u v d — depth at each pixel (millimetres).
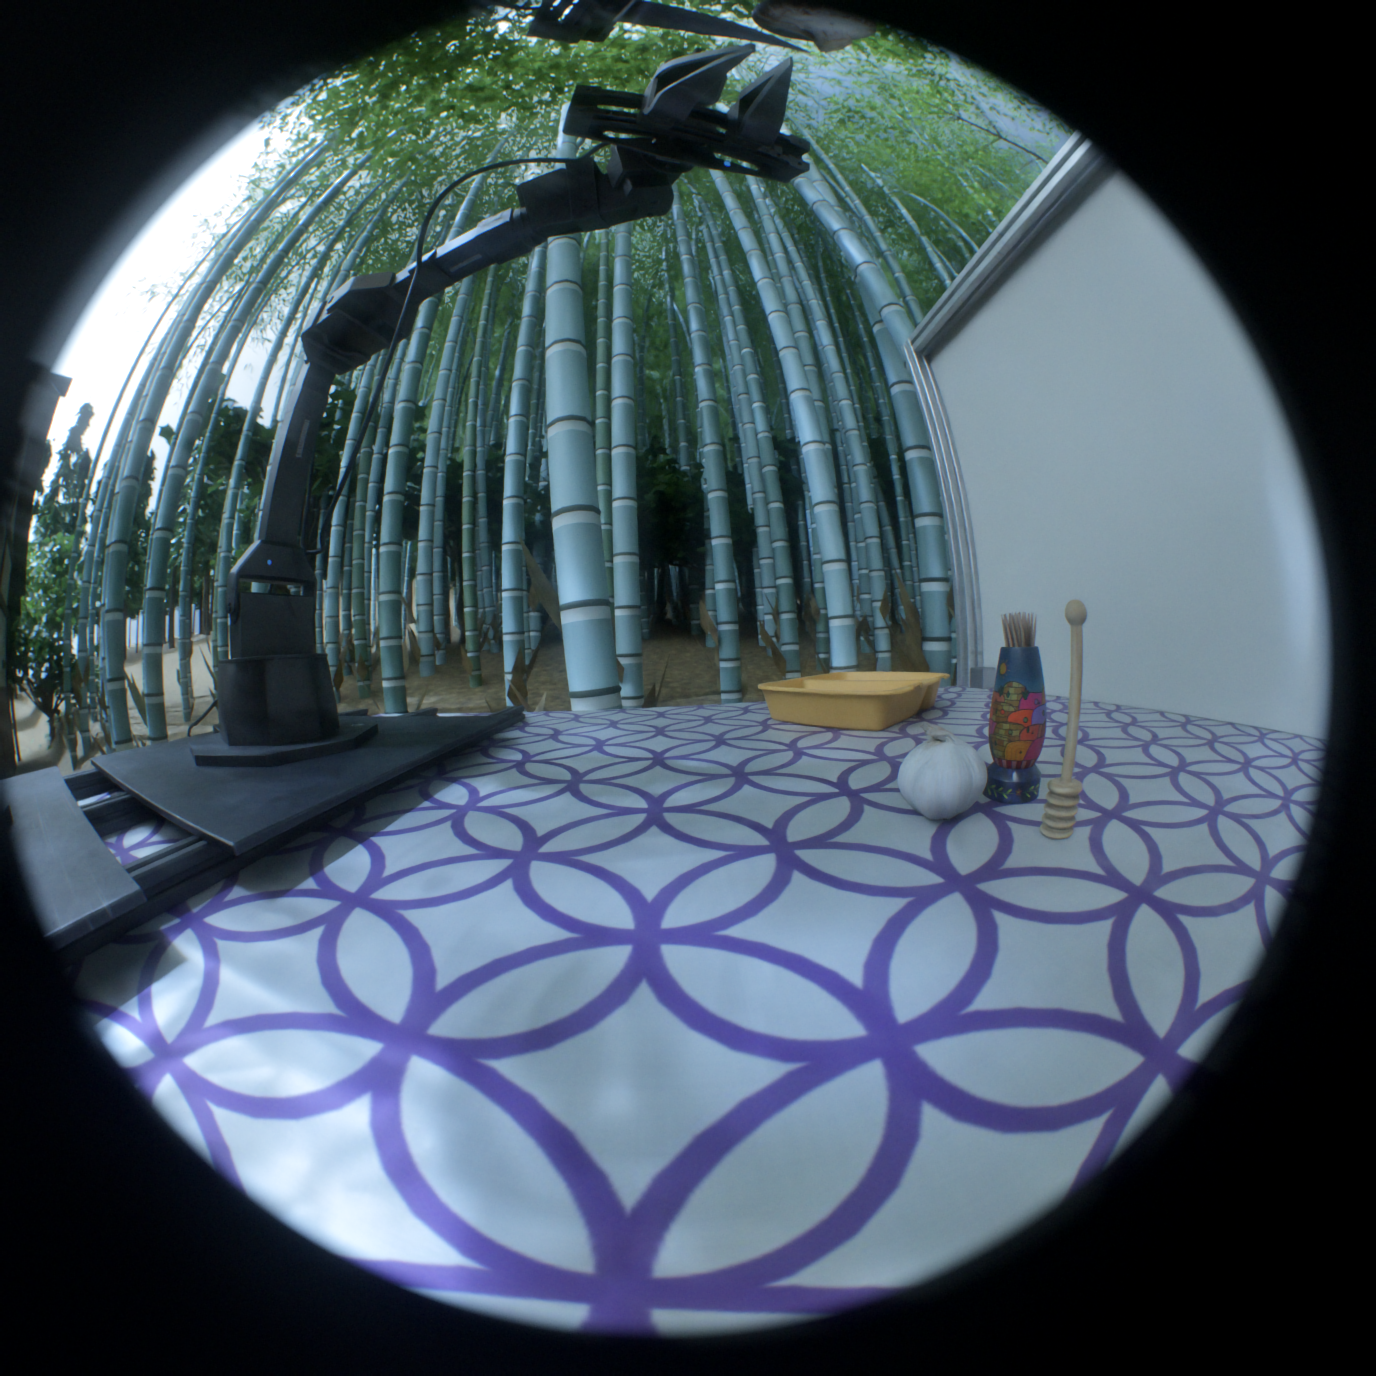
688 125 94
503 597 1761
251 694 237
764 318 5640
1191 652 188
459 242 208
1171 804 95
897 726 414
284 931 92
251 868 124
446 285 252
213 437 15496
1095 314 181
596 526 1241
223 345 1016
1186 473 148
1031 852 125
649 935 126
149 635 1050
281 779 192
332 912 114
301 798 167
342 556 4827
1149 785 126
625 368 1644
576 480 1199
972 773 168
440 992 88
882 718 395
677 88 56
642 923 134
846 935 113
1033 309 291
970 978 74
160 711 1123
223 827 111
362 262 3248
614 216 207
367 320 256
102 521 1459
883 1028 69
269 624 275
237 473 1910
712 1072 66
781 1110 51
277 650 285
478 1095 53
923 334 560
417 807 243
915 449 1676
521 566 1786
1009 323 358
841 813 216
